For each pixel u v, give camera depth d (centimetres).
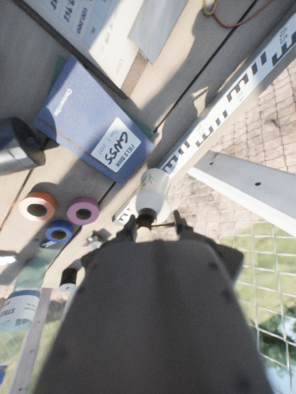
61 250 41.9
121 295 6.9
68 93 19.7
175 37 21.5
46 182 28.3
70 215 31.3
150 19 18.4
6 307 28.5
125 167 28.6
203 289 6.6
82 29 18.1
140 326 5.5
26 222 32.1
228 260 9.9
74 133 22.6
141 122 26.0
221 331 5.1
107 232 41.7
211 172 51.5
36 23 17.1
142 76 23.0
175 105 27.3
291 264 441.1
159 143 30.5
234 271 9.0
